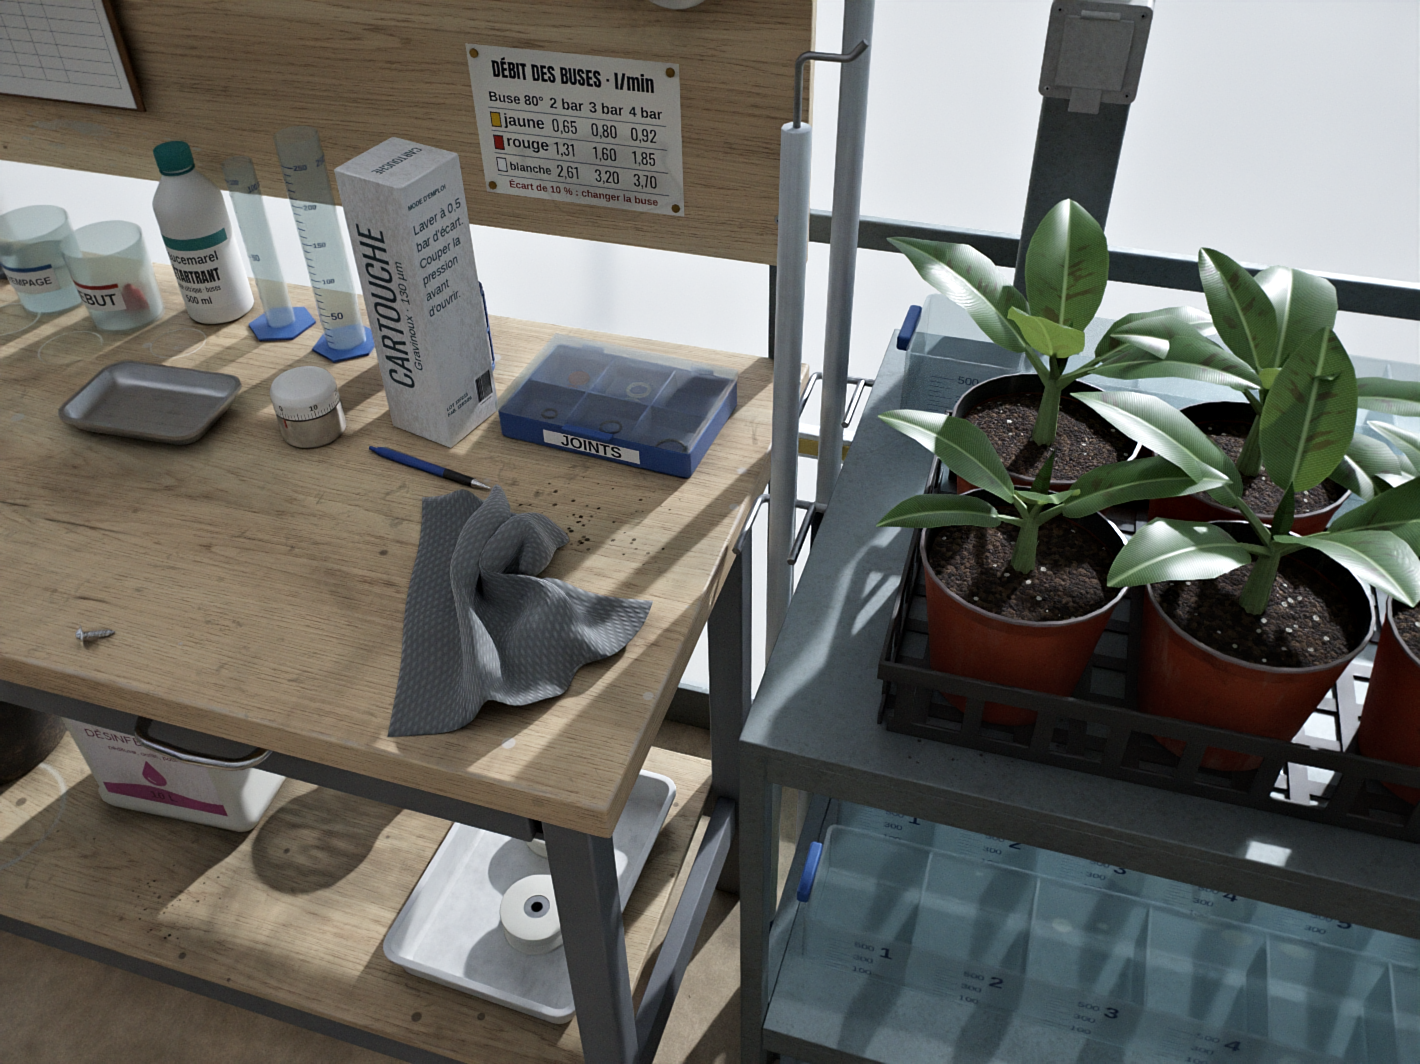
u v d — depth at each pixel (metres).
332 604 1.049
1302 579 0.827
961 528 0.874
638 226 1.234
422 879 1.523
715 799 1.695
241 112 1.295
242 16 1.222
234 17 1.225
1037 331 0.855
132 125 1.351
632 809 1.649
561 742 0.931
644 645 1.004
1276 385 0.766
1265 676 0.758
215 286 1.358
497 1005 1.451
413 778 0.939
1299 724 0.814
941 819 0.864
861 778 0.863
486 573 1.006
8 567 1.095
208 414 1.257
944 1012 1.143
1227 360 0.815
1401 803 0.821
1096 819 0.820
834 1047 1.121
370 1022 1.440
